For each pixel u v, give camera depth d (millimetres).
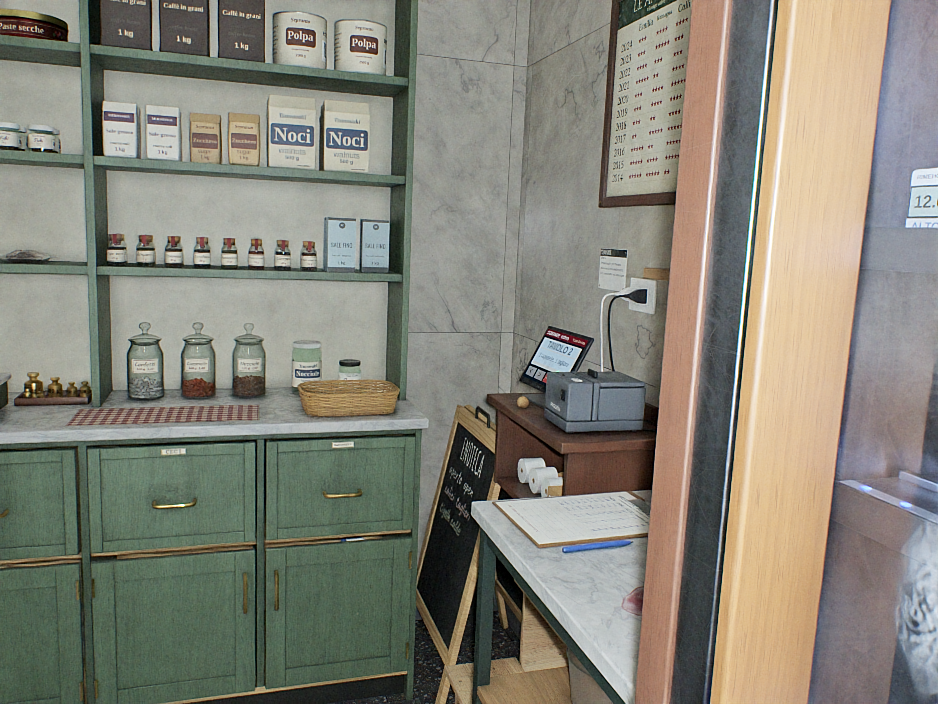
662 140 1788
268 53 2367
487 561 1514
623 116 1966
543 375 1996
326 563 2187
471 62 2573
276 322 2502
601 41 2105
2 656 1966
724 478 536
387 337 2605
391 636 2277
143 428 1969
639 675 641
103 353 2219
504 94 2623
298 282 2502
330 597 2206
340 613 2223
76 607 1997
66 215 2271
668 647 599
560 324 2376
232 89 2353
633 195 1899
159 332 2400
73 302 2314
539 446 2129
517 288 2734
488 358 2758
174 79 2300
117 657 2053
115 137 2084
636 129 1903
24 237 2248
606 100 2034
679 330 582
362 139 2280
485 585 1521
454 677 2047
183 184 2353
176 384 2439
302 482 2129
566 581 1190
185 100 2318
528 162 2629
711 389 550
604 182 2050
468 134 2608
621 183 1977
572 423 1687
